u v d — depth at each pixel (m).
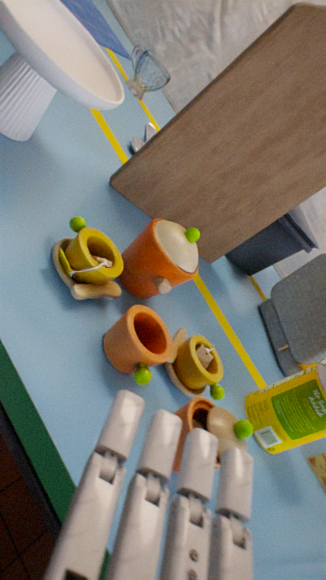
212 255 0.632
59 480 0.262
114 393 0.326
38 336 0.296
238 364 0.535
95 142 0.558
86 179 0.481
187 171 0.513
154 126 0.824
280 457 0.487
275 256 0.726
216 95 0.443
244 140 0.487
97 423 0.296
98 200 0.476
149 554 0.136
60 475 0.261
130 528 0.140
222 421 0.322
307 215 0.935
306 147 0.502
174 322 0.462
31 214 0.365
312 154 0.510
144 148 0.486
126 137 0.664
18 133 0.402
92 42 0.426
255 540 0.366
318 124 0.480
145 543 0.138
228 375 0.496
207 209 0.562
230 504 0.166
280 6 0.900
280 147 0.498
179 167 0.507
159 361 0.327
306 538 0.436
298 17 0.394
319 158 0.515
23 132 0.405
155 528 0.144
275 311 0.694
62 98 0.550
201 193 0.540
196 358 0.381
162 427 0.174
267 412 0.457
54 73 0.318
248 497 0.172
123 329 0.324
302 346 0.607
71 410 0.284
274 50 0.414
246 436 0.316
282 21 0.395
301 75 0.435
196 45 0.994
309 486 0.506
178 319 0.473
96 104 0.354
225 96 0.445
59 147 0.471
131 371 0.341
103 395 0.315
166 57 1.044
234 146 0.492
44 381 0.279
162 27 1.032
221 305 0.597
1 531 0.962
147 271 0.391
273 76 0.433
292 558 0.396
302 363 0.610
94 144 0.552
